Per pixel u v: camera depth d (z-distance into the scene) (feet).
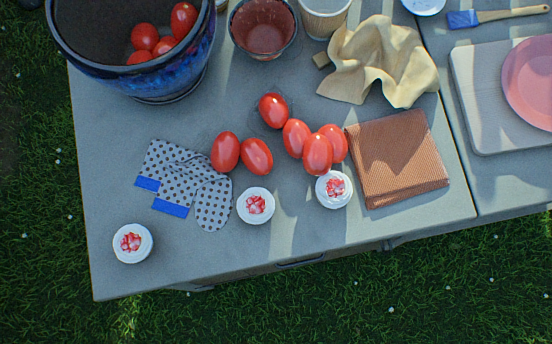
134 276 2.816
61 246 5.675
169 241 2.865
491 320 5.459
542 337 5.414
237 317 5.474
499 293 5.531
